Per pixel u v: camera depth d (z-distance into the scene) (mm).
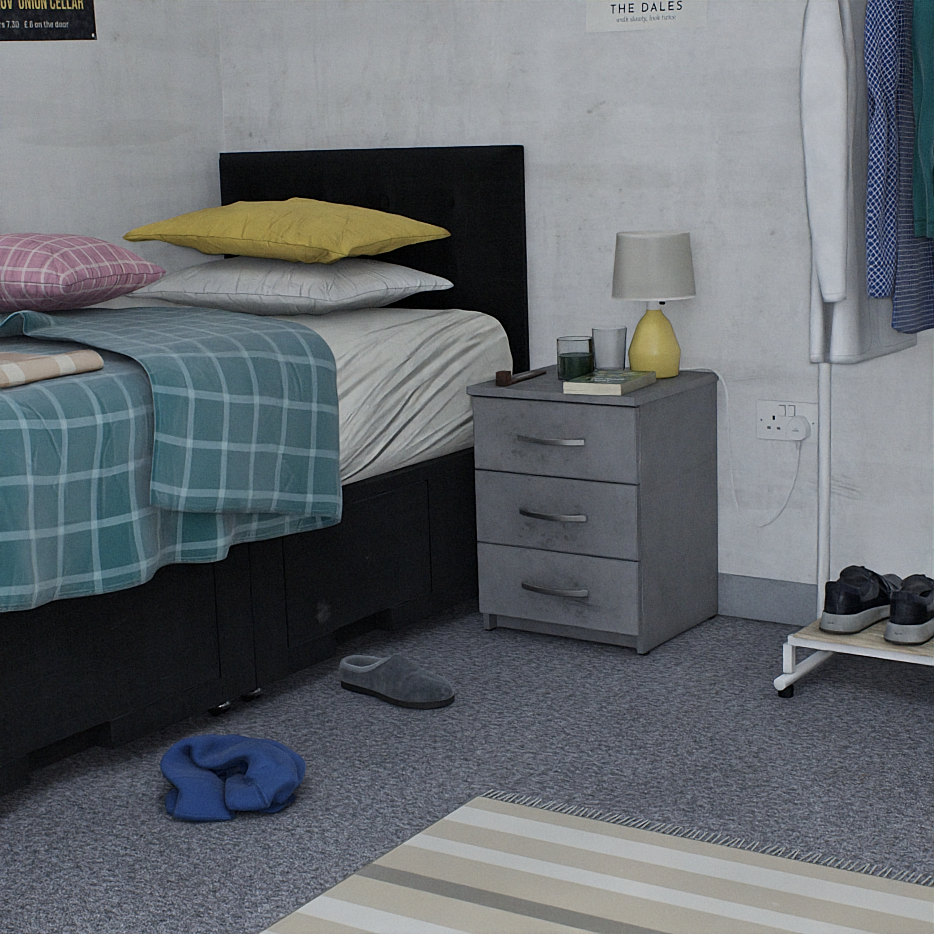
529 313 4113
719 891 2525
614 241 3952
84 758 3173
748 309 3795
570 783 2976
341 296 3742
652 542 3655
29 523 2761
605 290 3987
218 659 3295
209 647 3265
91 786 3034
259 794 2854
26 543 2752
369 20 4224
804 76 3069
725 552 3931
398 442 3662
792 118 3661
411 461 3746
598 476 3628
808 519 3802
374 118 4266
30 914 2537
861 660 3585
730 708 3324
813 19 3040
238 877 2644
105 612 3036
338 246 3709
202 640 3247
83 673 3004
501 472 3765
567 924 2438
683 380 3739
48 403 2826
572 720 3289
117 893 2600
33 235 3629
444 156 4080
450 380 3797
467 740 3202
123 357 3173
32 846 2783
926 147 2975
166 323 3470
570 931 2417
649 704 3363
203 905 2551
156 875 2660
